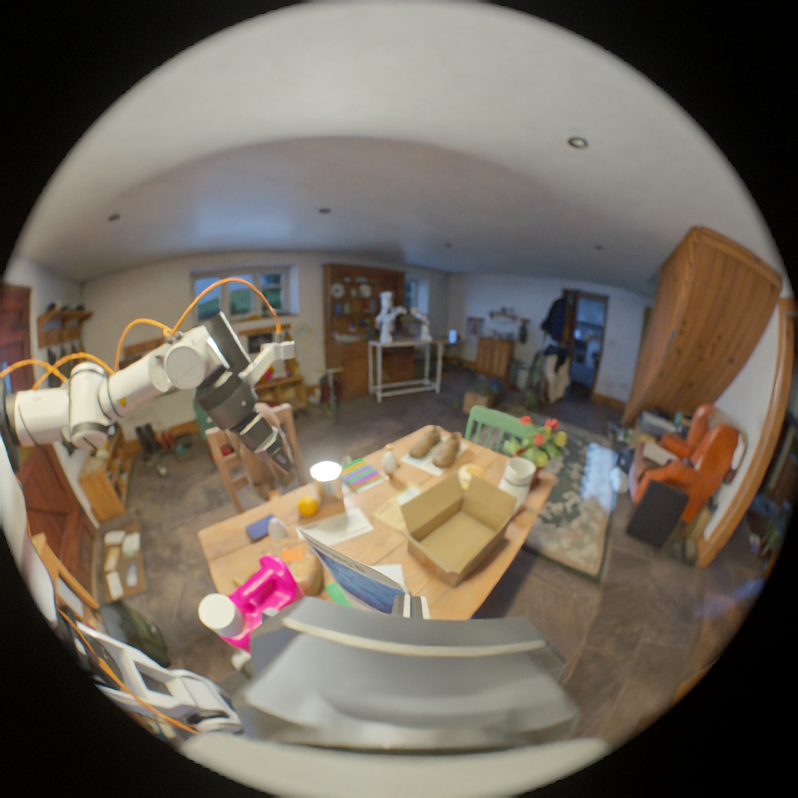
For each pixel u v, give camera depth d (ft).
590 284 11.255
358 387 12.881
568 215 4.000
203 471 6.479
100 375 0.749
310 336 11.786
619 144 1.010
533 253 8.394
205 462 6.929
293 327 10.989
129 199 1.590
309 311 11.332
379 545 2.199
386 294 11.113
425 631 0.213
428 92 1.267
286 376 10.379
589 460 7.270
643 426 6.168
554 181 2.768
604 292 10.773
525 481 2.269
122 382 0.771
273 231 6.456
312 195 4.291
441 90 1.206
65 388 0.531
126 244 3.138
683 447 4.079
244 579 1.632
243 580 1.620
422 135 2.235
